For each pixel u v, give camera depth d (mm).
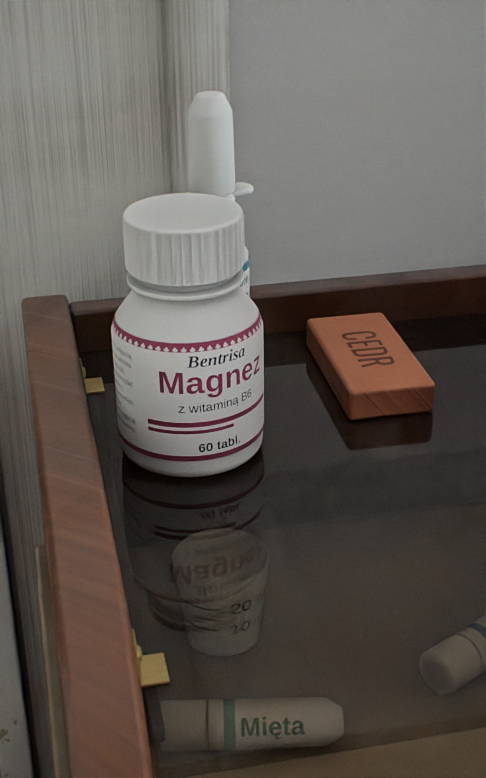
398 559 547
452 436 567
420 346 540
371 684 472
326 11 537
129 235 386
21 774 664
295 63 545
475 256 609
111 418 524
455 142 578
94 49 506
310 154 566
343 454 558
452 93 567
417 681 474
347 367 459
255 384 408
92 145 524
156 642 497
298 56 543
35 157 521
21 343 560
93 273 551
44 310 490
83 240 543
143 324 392
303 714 434
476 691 468
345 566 543
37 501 600
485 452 575
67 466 378
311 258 591
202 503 555
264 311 516
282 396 537
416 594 524
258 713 434
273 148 561
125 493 543
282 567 543
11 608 613
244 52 537
